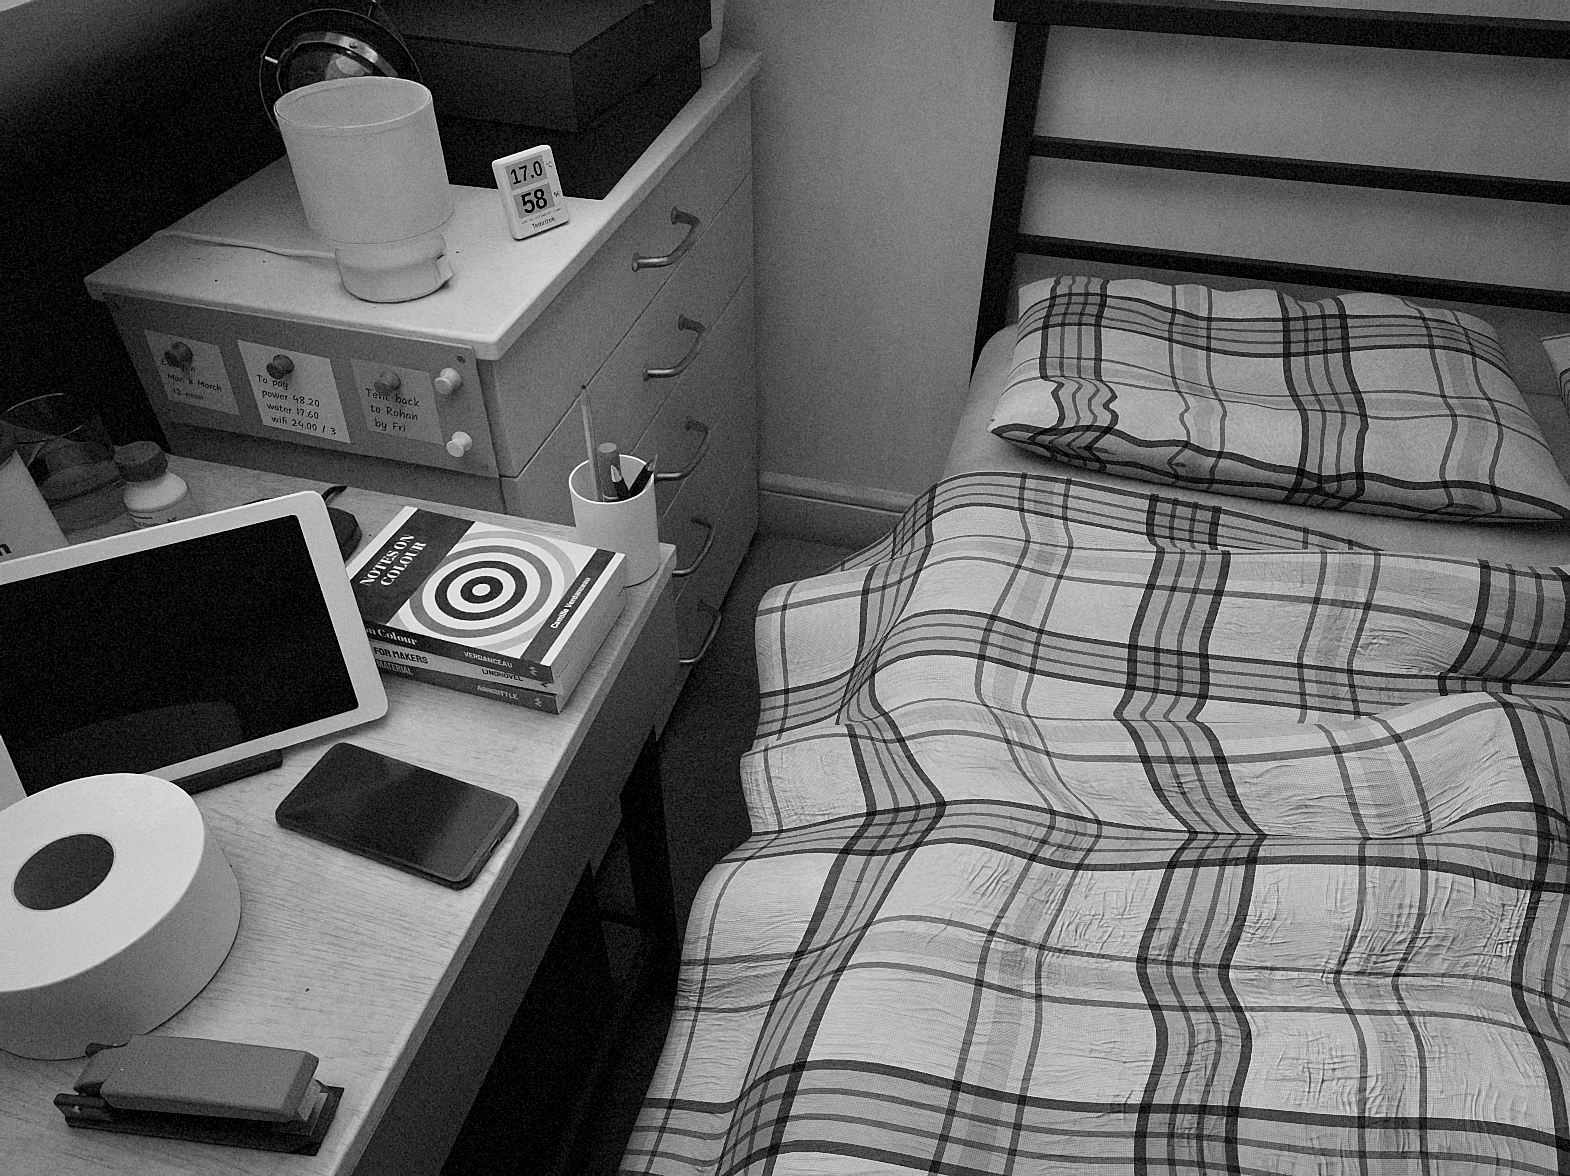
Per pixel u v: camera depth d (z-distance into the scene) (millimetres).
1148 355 1393
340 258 965
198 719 771
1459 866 846
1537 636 1010
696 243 1433
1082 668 1055
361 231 917
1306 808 907
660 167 1226
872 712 1038
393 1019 656
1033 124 1484
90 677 741
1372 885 839
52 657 731
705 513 1690
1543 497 1220
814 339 1850
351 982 673
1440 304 1558
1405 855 857
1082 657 1065
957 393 1844
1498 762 890
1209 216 1561
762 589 2017
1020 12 1399
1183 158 1471
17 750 734
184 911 640
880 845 901
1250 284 1607
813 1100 743
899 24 1507
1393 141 1445
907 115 1580
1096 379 1337
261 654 778
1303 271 1524
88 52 1024
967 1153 721
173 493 966
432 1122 711
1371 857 858
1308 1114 746
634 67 1172
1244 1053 778
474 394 968
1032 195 1606
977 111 1552
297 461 1108
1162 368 1374
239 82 1826
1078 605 1108
